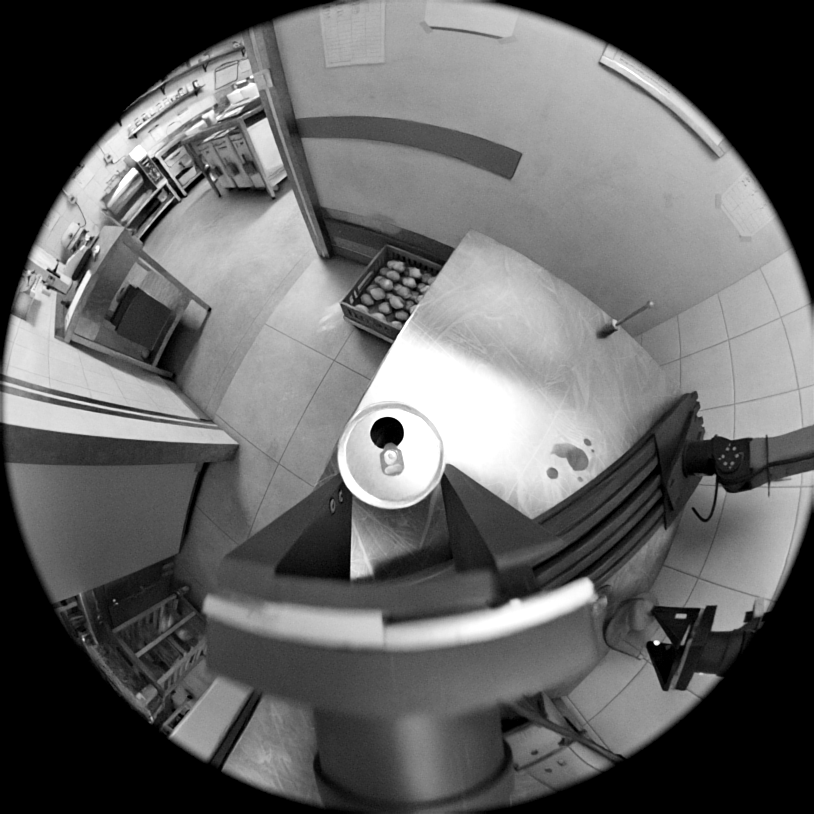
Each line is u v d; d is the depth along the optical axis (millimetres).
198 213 1383
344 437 124
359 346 1225
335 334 1229
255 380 1173
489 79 186
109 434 339
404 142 473
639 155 177
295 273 1278
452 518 107
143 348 925
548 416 291
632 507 238
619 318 708
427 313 302
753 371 163
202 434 889
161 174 861
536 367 299
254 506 1076
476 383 292
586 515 241
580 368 304
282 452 1129
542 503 274
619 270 537
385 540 260
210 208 1390
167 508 732
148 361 916
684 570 206
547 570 224
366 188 734
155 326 884
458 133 389
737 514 138
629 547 229
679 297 424
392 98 312
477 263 319
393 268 1037
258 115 715
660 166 159
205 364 1169
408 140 462
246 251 1299
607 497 245
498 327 304
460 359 295
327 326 1234
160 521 683
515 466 280
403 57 159
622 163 232
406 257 1047
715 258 215
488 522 66
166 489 714
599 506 242
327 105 346
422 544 261
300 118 399
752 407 162
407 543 261
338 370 1202
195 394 1139
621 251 473
